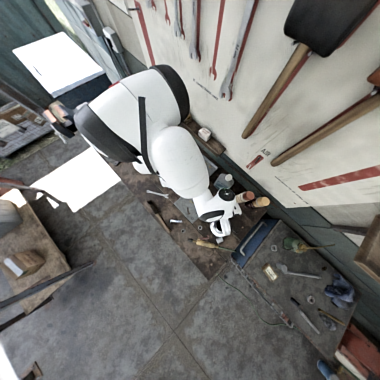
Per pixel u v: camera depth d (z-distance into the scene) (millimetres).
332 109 268
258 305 1421
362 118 246
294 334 1364
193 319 1349
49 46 1125
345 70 222
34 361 1186
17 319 1066
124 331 1287
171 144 173
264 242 740
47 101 1963
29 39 1496
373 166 284
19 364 1174
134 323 1310
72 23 1166
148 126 188
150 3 388
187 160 193
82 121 158
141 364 1224
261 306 1420
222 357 1274
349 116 239
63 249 1466
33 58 1071
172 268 1476
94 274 1413
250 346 1313
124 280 1414
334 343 618
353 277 694
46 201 1609
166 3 371
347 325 646
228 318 1370
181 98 203
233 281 1475
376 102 205
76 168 1761
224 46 337
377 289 618
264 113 353
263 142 463
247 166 644
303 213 628
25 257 1158
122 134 175
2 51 1439
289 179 496
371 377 630
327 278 701
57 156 1795
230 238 775
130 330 1292
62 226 1536
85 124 159
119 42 768
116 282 1404
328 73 238
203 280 1460
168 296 1395
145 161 194
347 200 382
